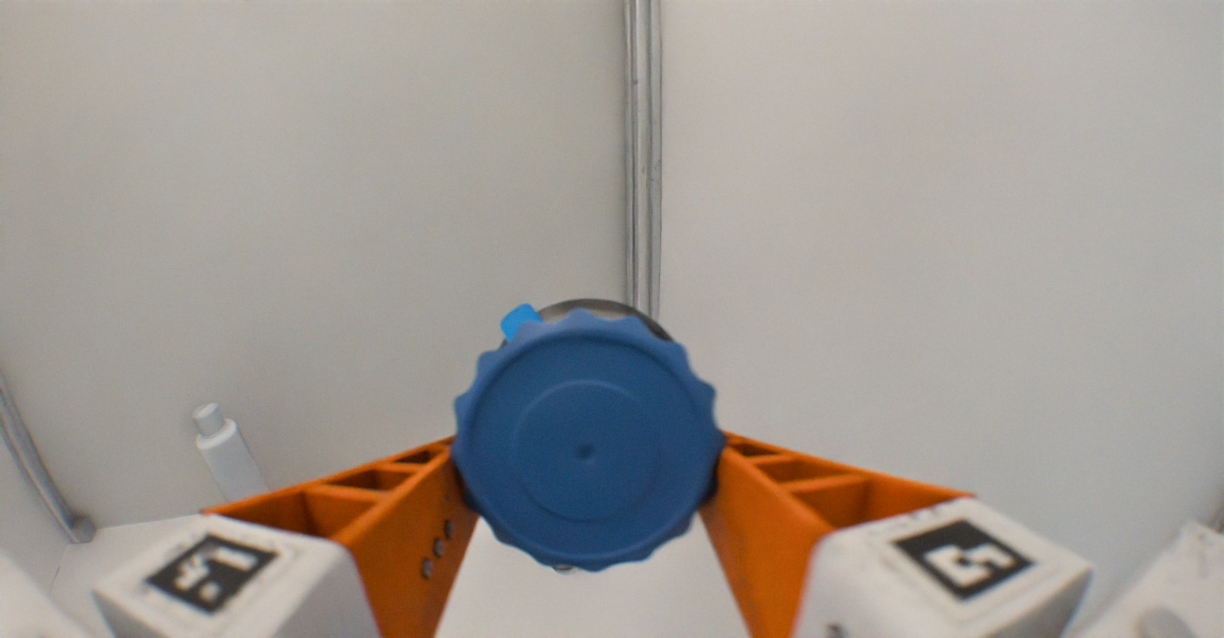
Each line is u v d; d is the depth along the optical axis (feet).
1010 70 0.461
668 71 1.336
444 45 1.097
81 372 0.735
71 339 0.689
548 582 1.116
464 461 0.252
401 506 0.178
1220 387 0.191
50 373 0.638
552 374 0.256
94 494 0.813
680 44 1.241
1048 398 0.533
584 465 0.255
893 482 0.177
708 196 1.331
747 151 1.133
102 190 0.655
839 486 0.189
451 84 1.160
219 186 0.905
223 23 0.710
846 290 0.953
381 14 0.961
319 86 0.963
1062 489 0.498
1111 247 0.383
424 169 1.225
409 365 1.426
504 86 1.240
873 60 0.712
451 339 1.472
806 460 0.233
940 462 0.772
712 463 0.260
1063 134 0.414
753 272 1.232
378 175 1.160
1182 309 0.266
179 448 1.036
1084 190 0.408
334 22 0.901
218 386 1.080
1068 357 0.490
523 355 0.255
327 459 1.372
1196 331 0.241
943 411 0.759
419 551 0.190
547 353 0.256
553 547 0.256
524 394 0.256
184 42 0.659
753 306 1.262
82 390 0.747
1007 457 0.619
